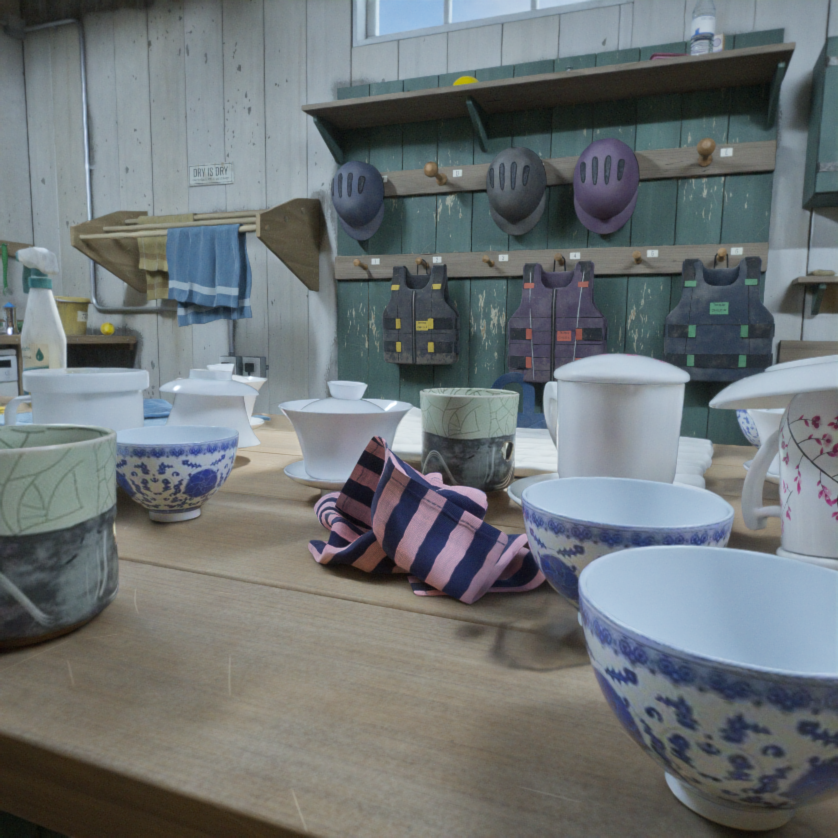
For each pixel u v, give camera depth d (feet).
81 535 0.884
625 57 7.218
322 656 0.862
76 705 0.740
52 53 10.243
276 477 1.930
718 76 6.597
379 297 8.612
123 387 1.660
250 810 0.583
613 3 7.251
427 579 1.068
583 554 0.838
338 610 1.006
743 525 1.503
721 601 0.718
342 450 1.577
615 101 7.305
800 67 6.689
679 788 0.596
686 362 6.984
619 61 7.244
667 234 7.267
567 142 7.542
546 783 0.622
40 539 0.840
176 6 9.322
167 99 9.552
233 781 0.618
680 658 0.487
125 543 1.306
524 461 2.055
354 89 8.417
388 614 0.995
